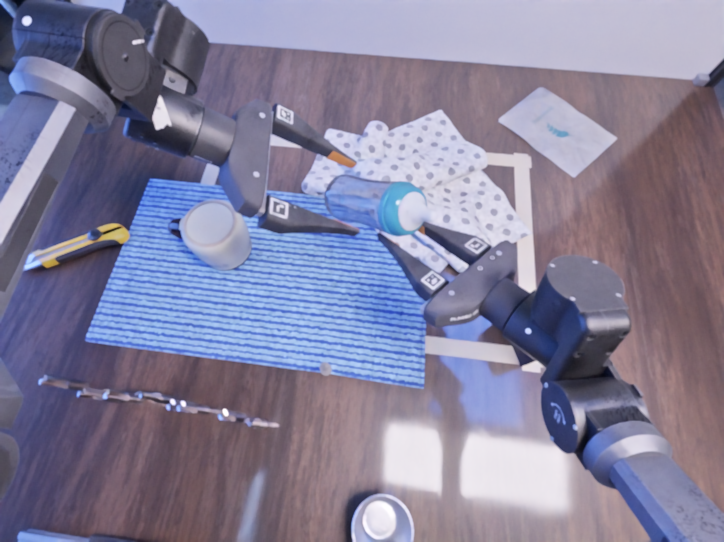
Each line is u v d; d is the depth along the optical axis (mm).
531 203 704
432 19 775
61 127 239
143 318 625
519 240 674
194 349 604
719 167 729
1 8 2051
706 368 584
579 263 330
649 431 269
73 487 534
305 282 646
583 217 691
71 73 239
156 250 674
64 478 538
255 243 676
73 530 514
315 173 718
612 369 324
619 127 771
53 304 641
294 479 534
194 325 619
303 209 394
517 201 706
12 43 1889
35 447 555
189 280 650
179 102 334
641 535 502
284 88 828
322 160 741
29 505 526
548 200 706
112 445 554
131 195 725
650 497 240
